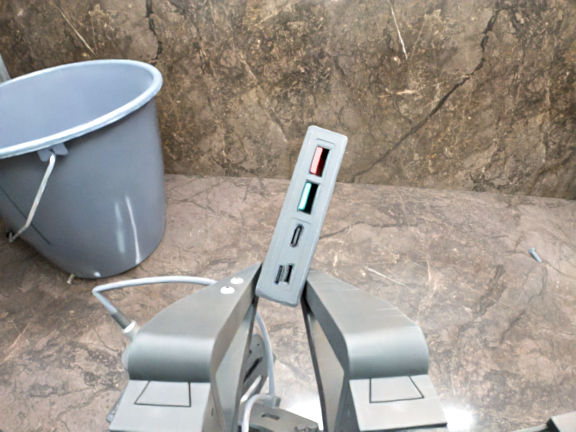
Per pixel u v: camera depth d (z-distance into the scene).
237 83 0.557
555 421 0.056
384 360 0.068
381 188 0.682
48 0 0.460
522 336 0.422
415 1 0.443
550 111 0.536
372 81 0.537
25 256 0.518
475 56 0.489
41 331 0.415
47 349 0.396
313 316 0.119
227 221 0.596
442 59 0.499
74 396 0.354
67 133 0.288
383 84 0.539
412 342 0.069
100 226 0.394
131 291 0.475
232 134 0.630
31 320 0.427
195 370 0.066
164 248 0.543
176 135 0.639
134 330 0.199
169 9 0.474
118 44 0.515
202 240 0.559
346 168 0.668
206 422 0.061
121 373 0.380
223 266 0.516
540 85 0.506
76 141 0.307
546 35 0.447
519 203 0.656
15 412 0.330
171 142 0.651
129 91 0.493
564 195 0.667
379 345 0.069
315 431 0.190
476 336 0.425
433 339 0.424
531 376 0.377
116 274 0.486
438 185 0.680
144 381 0.066
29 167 0.295
